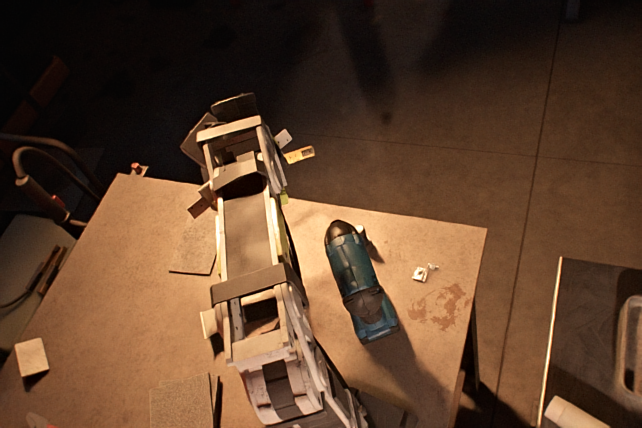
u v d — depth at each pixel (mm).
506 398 1677
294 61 2776
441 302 988
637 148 2015
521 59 2390
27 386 1122
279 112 2607
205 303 1117
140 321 1135
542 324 1767
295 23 2941
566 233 1911
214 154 734
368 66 2616
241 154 740
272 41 2909
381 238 1091
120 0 3522
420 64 2534
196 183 2500
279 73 2757
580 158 2054
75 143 2882
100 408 1052
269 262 580
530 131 2177
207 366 1041
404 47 2622
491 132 2224
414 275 1024
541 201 2001
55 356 1144
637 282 976
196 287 1144
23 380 1110
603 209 1922
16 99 2976
